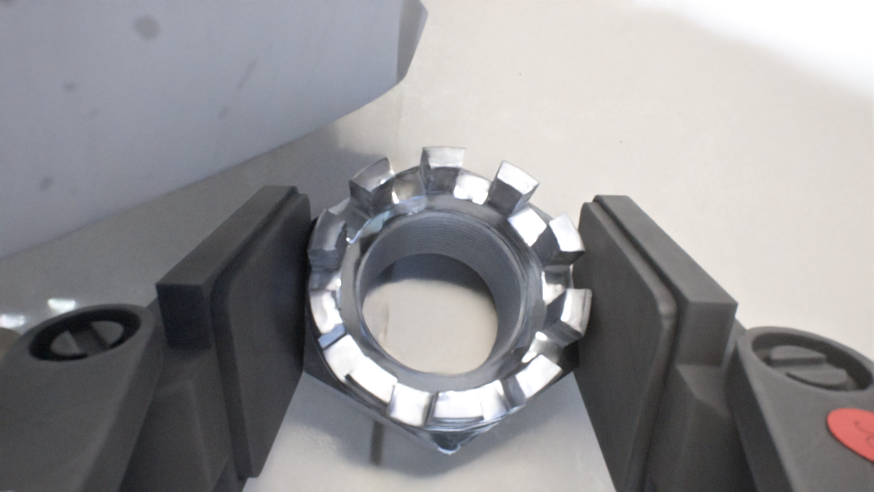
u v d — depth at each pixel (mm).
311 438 101
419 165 94
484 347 110
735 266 123
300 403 103
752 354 51
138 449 53
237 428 66
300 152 122
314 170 121
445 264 116
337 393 88
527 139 130
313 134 124
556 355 87
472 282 115
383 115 128
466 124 130
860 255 127
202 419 58
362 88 54
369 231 93
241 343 63
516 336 90
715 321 56
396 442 102
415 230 102
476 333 111
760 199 130
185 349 59
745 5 154
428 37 138
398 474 100
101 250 110
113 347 52
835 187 134
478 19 142
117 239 111
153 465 55
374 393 73
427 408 82
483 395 84
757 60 146
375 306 111
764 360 54
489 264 106
